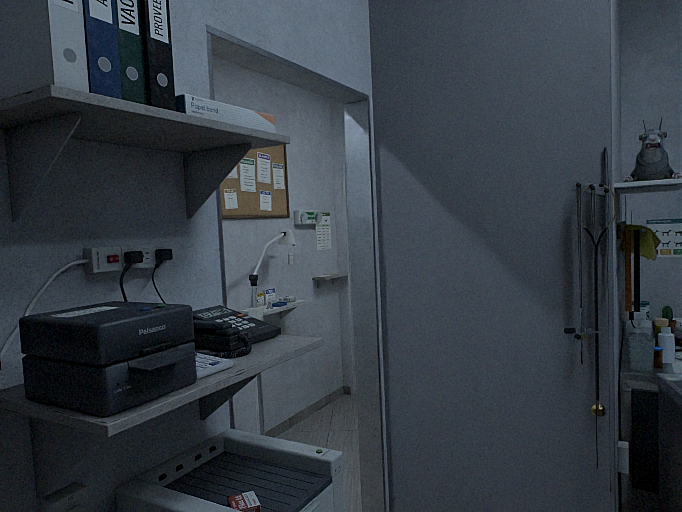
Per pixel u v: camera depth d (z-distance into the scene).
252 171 3.575
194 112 1.024
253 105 3.606
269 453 1.268
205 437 1.373
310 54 1.832
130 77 0.866
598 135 1.836
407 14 2.153
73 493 1.006
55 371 0.808
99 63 0.809
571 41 1.855
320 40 1.892
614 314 2.048
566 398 1.961
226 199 3.345
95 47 0.803
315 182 4.301
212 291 1.399
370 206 2.256
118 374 0.772
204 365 0.971
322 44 1.904
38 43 0.761
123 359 0.781
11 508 0.946
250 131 1.111
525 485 2.065
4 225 0.938
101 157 1.110
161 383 0.842
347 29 2.071
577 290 1.911
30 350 0.839
